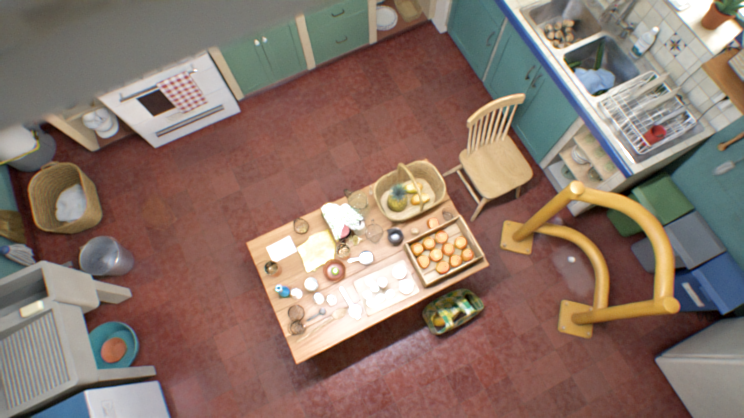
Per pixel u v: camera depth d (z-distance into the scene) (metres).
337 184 3.378
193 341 3.026
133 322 3.073
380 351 2.986
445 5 3.501
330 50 3.519
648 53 2.646
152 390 2.774
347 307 2.335
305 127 3.540
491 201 3.314
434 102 3.594
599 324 3.019
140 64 0.469
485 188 2.873
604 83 2.716
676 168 2.851
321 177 3.399
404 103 3.595
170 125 3.287
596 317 2.651
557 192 3.329
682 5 2.382
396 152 3.456
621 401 2.863
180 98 2.986
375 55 3.749
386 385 2.917
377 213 2.499
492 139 2.933
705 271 2.656
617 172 2.541
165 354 3.002
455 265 2.332
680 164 2.808
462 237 2.372
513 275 3.135
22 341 2.263
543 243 3.206
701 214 2.829
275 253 2.434
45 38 0.455
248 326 3.053
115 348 3.012
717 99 2.350
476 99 3.597
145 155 3.483
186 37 0.475
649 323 3.016
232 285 3.145
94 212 3.206
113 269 2.962
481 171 2.917
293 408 2.882
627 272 3.129
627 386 2.891
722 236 2.753
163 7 0.472
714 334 2.709
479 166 2.927
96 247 3.073
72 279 2.464
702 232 2.733
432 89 3.633
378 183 2.402
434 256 2.340
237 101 3.627
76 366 2.165
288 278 2.389
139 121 3.100
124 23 0.466
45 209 3.206
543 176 3.372
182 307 3.101
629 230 3.094
